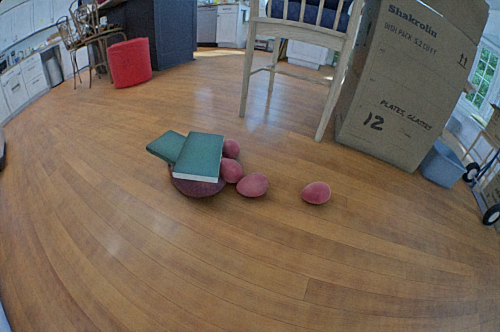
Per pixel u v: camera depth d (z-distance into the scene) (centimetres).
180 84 111.7
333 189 54.7
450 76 32.1
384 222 46.8
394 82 47.4
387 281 33.6
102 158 54.0
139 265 32.4
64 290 21.5
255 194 46.4
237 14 225.4
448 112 40.8
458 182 71.6
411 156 61.8
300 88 125.6
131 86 112.2
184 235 39.5
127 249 34.2
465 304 21.0
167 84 112.0
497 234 39.3
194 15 143.3
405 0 24.2
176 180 43.9
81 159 52.3
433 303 26.2
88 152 55.5
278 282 34.2
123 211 41.0
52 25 97.2
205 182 42.1
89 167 50.0
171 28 128.7
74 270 26.1
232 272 34.9
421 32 29.2
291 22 47.1
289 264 37.2
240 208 46.7
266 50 290.2
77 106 90.5
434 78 37.1
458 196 61.0
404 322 24.8
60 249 28.0
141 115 77.5
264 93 107.1
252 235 41.6
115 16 104.1
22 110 113.1
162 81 117.8
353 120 65.3
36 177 41.2
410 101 48.4
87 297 23.2
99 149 57.4
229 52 237.3
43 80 133.4
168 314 26.5
